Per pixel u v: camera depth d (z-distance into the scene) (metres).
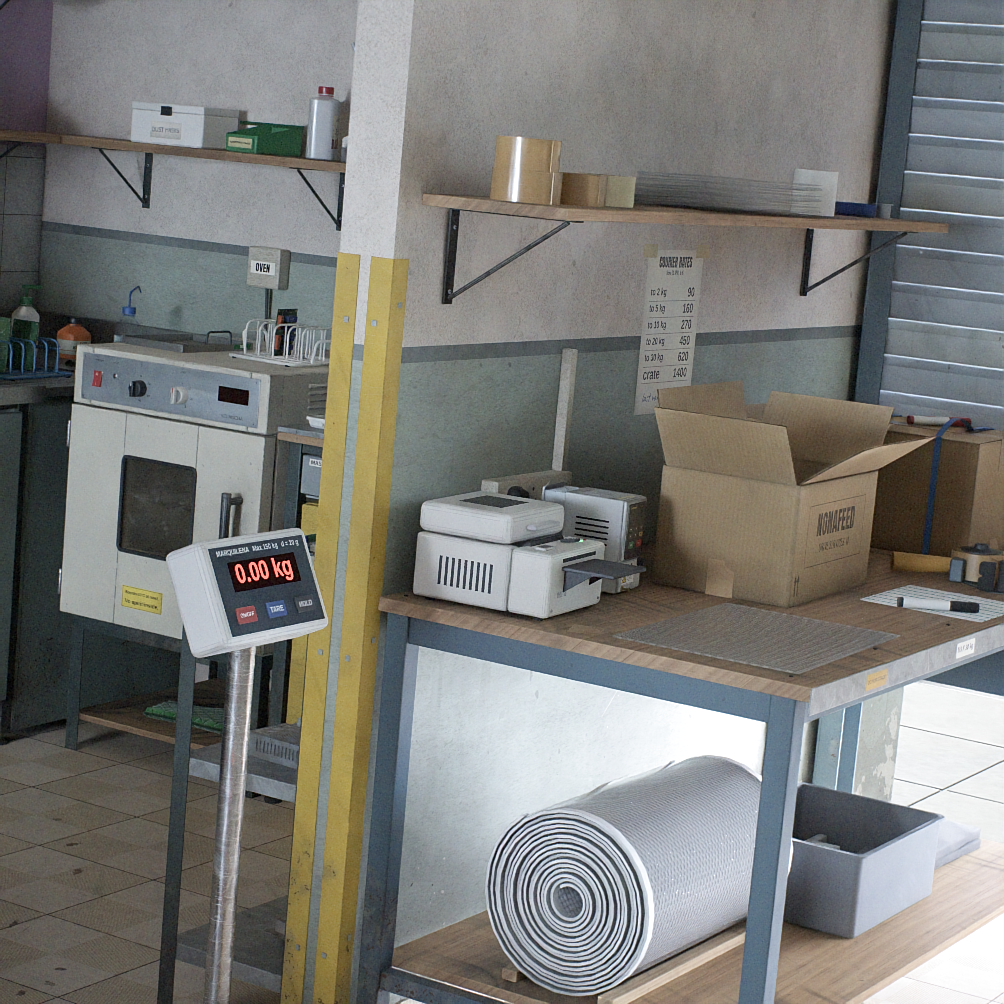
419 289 3.724
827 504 4.023
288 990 3.874
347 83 5.899
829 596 4.089
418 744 3.924
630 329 4.307
